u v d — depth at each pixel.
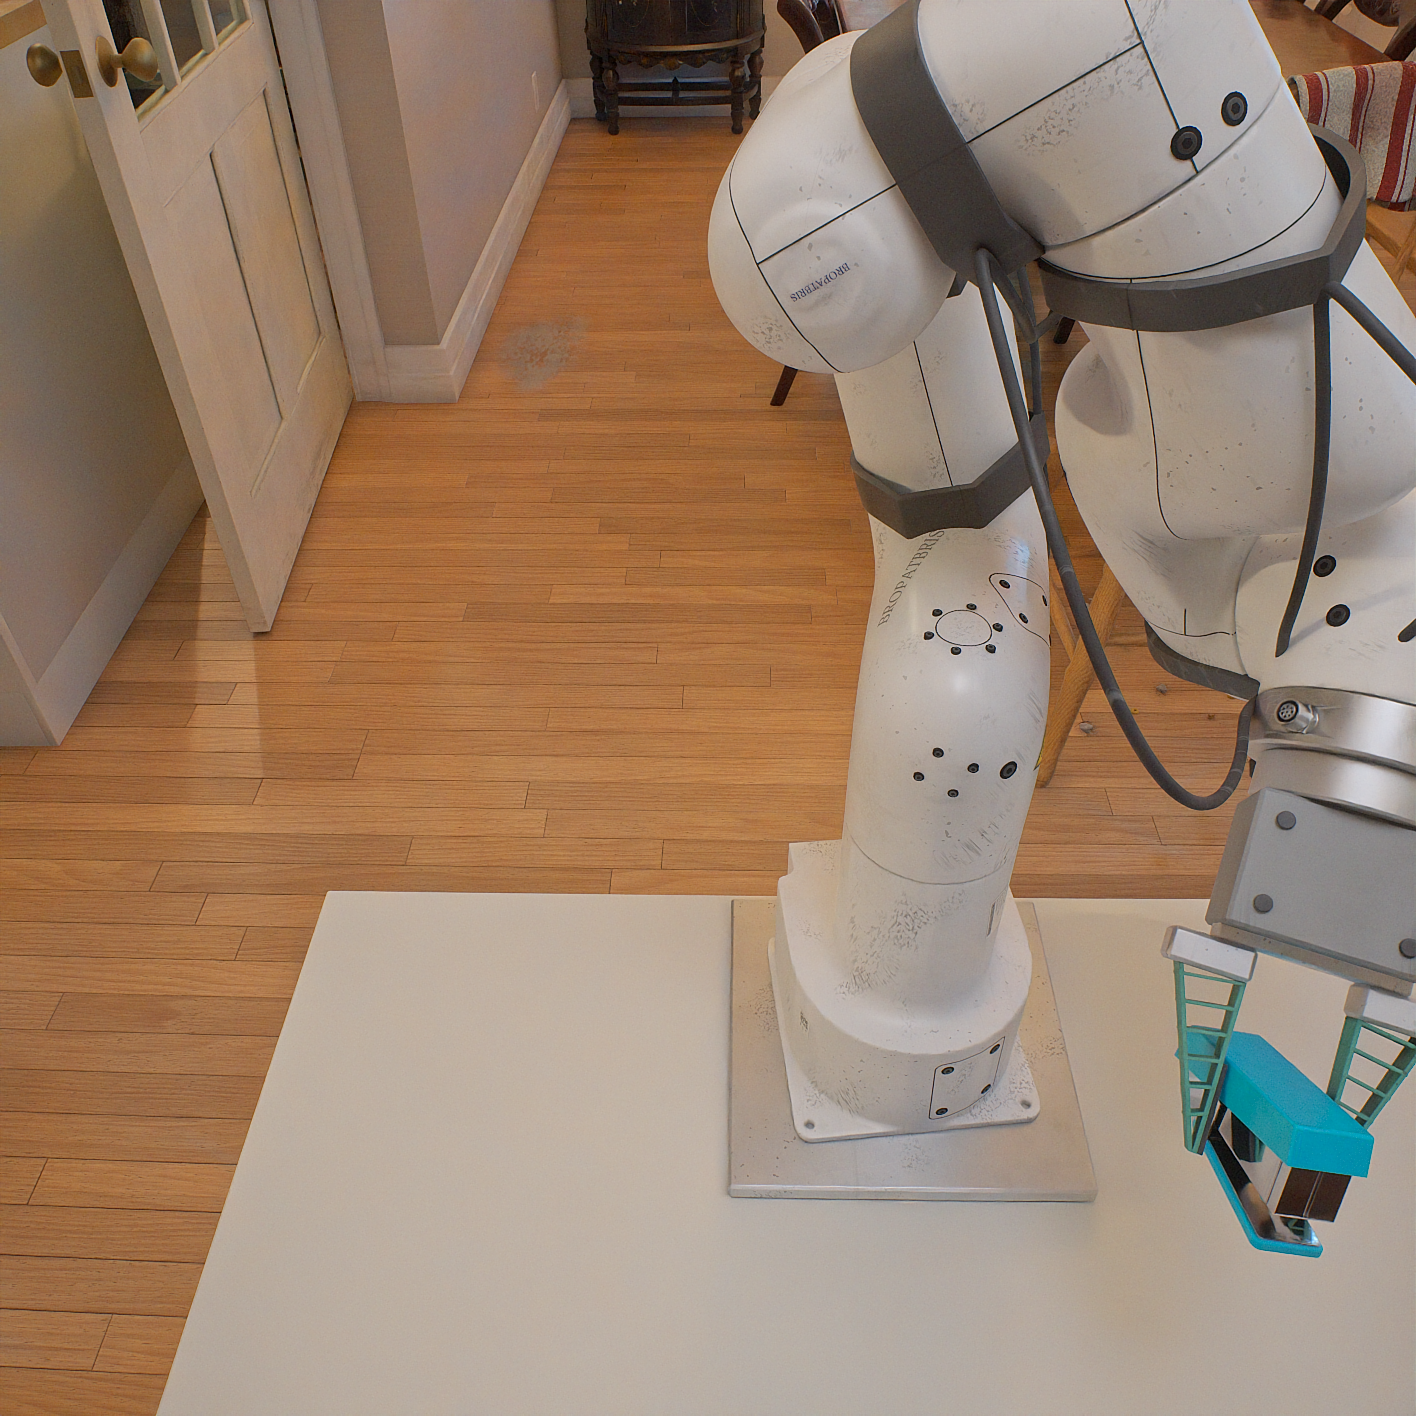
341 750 1.872
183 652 2.065
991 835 0.490
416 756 1.859
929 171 0.321
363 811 1.772
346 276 2.557
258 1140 0.622
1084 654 1.665
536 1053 0.659
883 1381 0.530
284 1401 0.527
